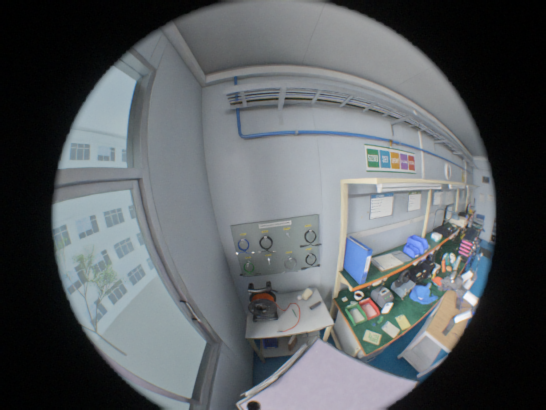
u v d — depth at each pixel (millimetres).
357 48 362
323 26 241
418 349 405
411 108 752
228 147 835
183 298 450
